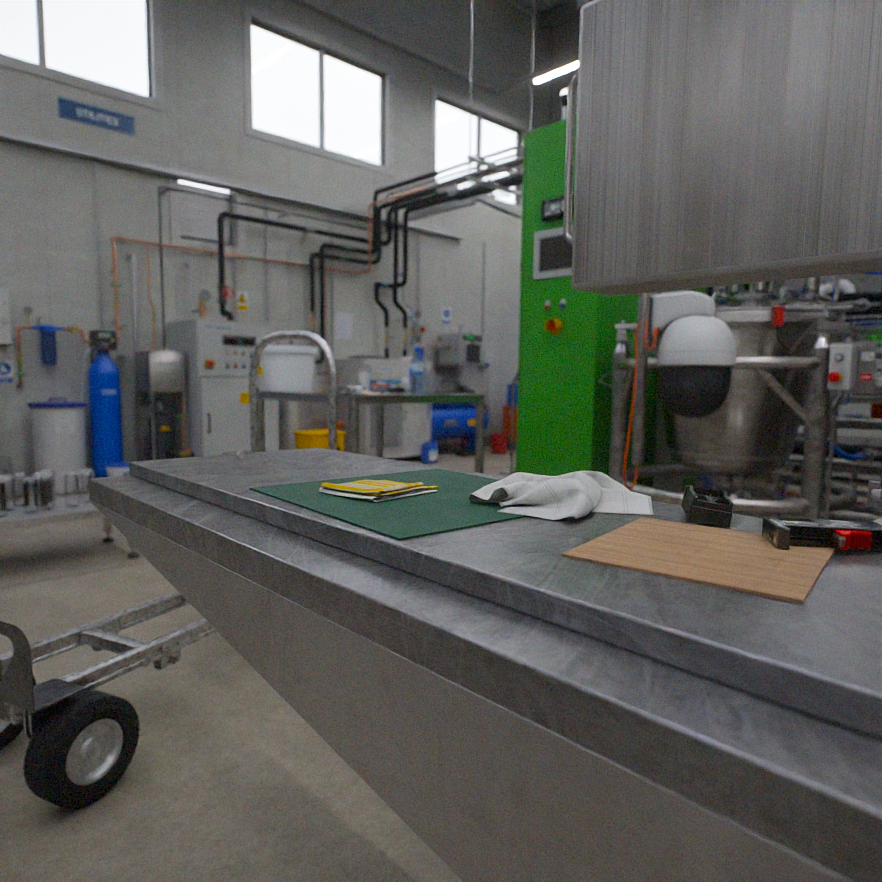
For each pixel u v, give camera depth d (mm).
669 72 1044
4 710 1478
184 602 2238
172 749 1778
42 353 5664
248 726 1899
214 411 5972
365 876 1336
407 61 8091
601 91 1135
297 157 7174
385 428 7433
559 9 9414
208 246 6570
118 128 5921
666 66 1047
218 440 6022
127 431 6201
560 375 3405
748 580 533
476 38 8855
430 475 1082
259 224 6937
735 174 979
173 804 1551
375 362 7232
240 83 6664
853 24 858
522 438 3621
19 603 2881
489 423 9702
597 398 3294
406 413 7606
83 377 5722
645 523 740
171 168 6175
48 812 1517
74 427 5447
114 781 1595
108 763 1585
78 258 5792
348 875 1338
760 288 2933
